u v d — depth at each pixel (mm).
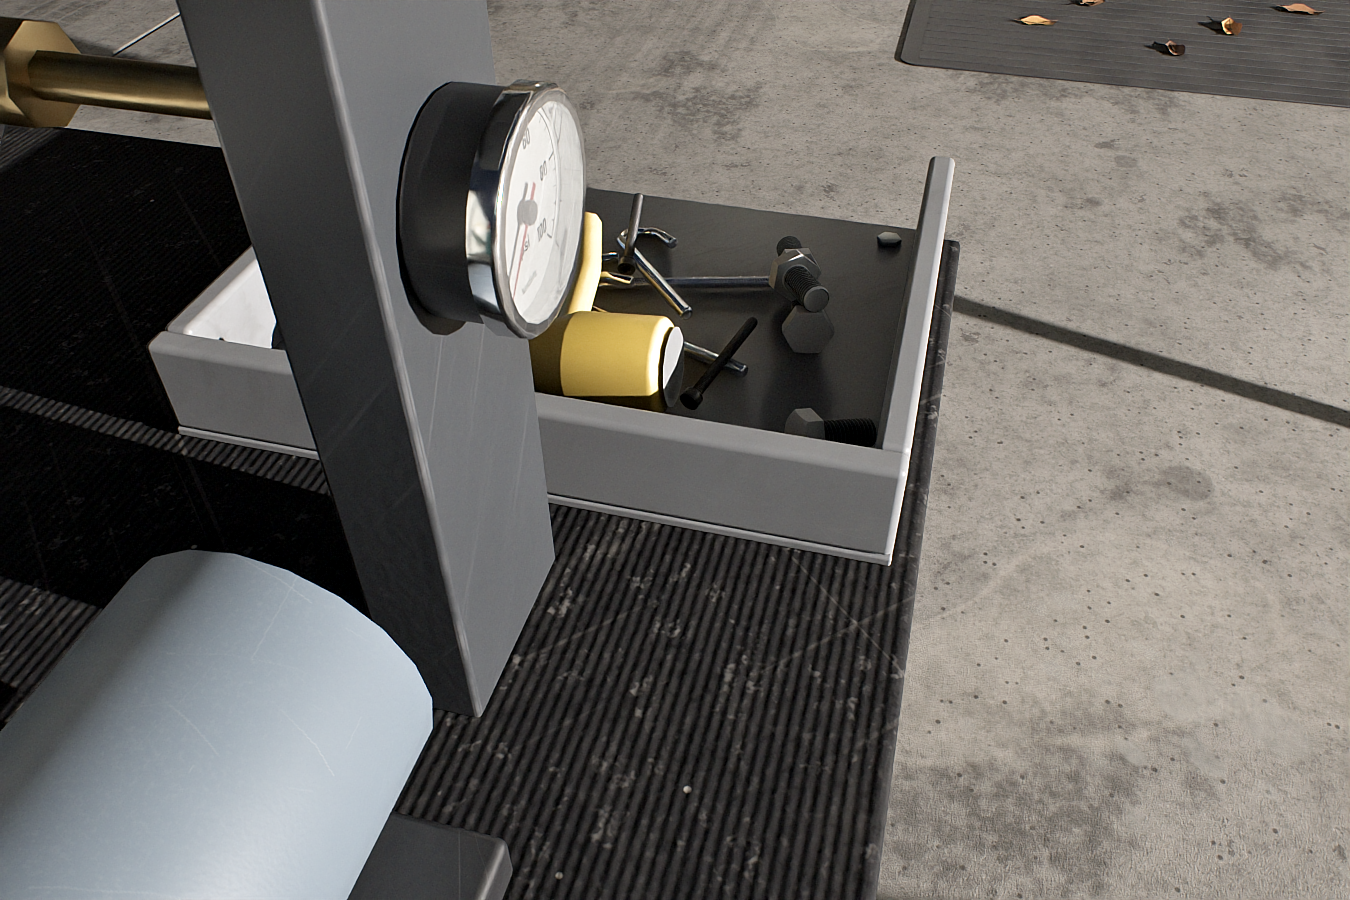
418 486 265
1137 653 990
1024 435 1216
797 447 357
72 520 397
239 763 211
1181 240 1525
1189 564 1071
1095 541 1094
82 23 2156
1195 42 2048
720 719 332
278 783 215
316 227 219
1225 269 1469
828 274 510
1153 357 1323
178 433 433
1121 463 1181
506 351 300
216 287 430
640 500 388
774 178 1665
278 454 423
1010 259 1490
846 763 320
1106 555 1080
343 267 224
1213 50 2019
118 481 412
